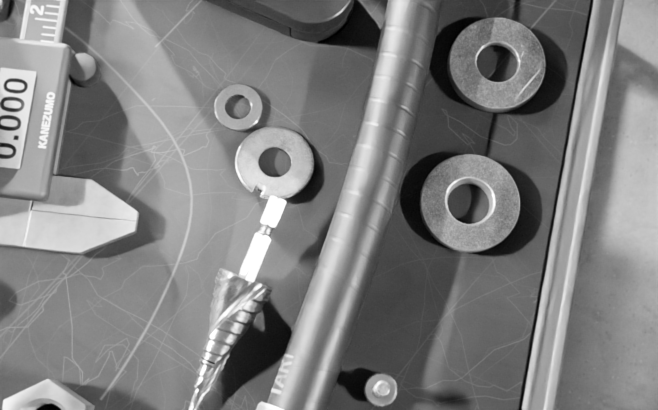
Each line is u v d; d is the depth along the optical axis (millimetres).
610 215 1285
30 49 413
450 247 408
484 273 410
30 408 389
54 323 405
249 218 414
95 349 403
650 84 1321
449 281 409
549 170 419
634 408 1236
